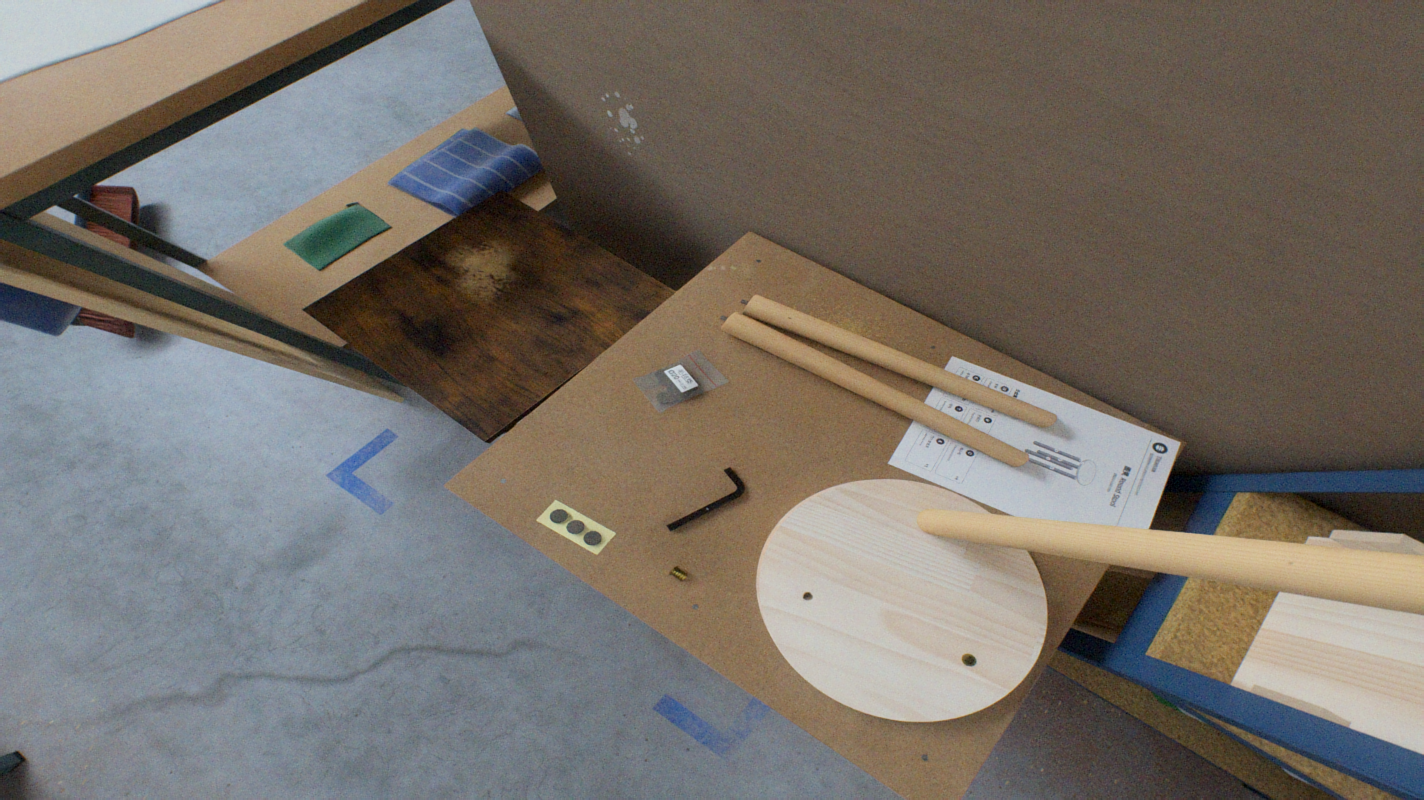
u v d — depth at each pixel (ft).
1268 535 1.684
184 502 3.570
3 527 3.484
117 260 1.881
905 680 1.452
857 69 1.254
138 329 4.087
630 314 2.226
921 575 1.562
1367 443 1.427
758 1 1.236
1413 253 0.969
